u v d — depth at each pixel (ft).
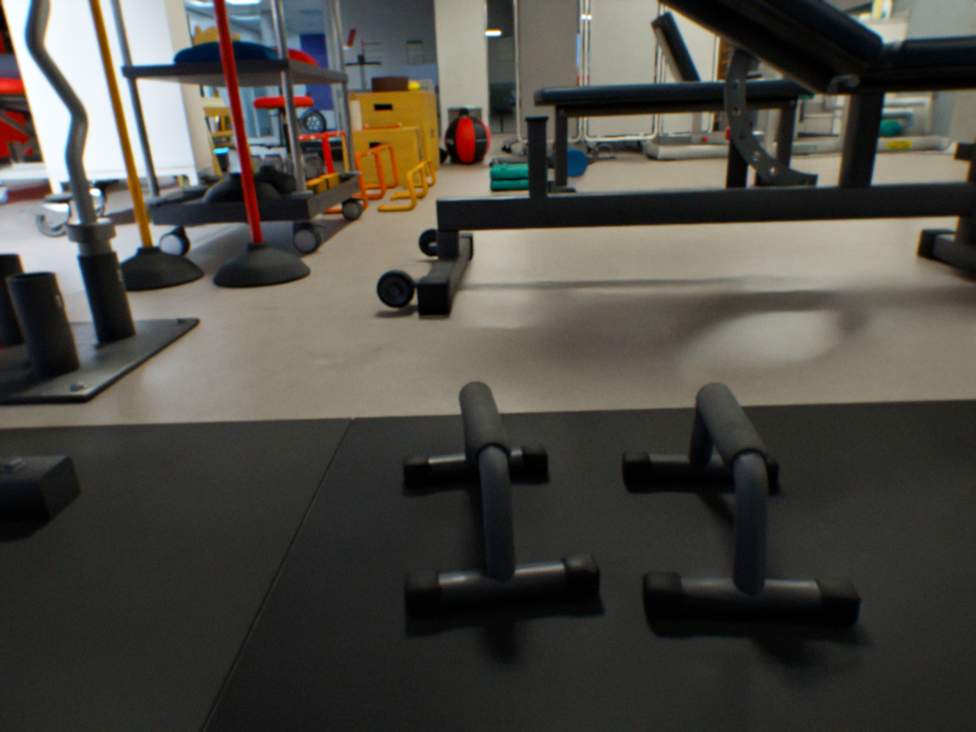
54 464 2.145
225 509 2.136
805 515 1.980
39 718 1.402
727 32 4.245
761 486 1.533
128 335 3.844
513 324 3.929
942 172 10.753
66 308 4.699
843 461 2.267
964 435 2.406
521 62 18.042
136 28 7.416
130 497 2.228
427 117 13.839
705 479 2.151
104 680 1.492
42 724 1.387
